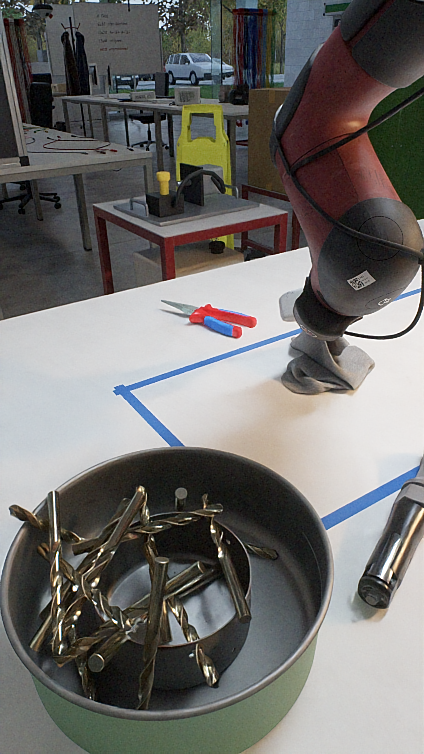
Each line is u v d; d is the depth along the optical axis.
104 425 0.707
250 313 1.010
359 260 0.439
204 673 0.365
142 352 0.883
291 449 0.655
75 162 2.475
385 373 0.807
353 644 0.435
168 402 0.751
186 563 0.507
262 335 0.928
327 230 0.457
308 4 13.377
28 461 0.646
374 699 0.397
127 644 0.384
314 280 0.534
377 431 0.682
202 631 0.446
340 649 0.432
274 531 0.514
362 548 0.520
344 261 0.447
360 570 0.498
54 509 0.448
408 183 3.074
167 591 0.372
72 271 3.385
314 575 0.449
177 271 1.680
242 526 0.544
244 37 7.018
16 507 0.428
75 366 0.847
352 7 0.395
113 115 12.623
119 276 3.286
